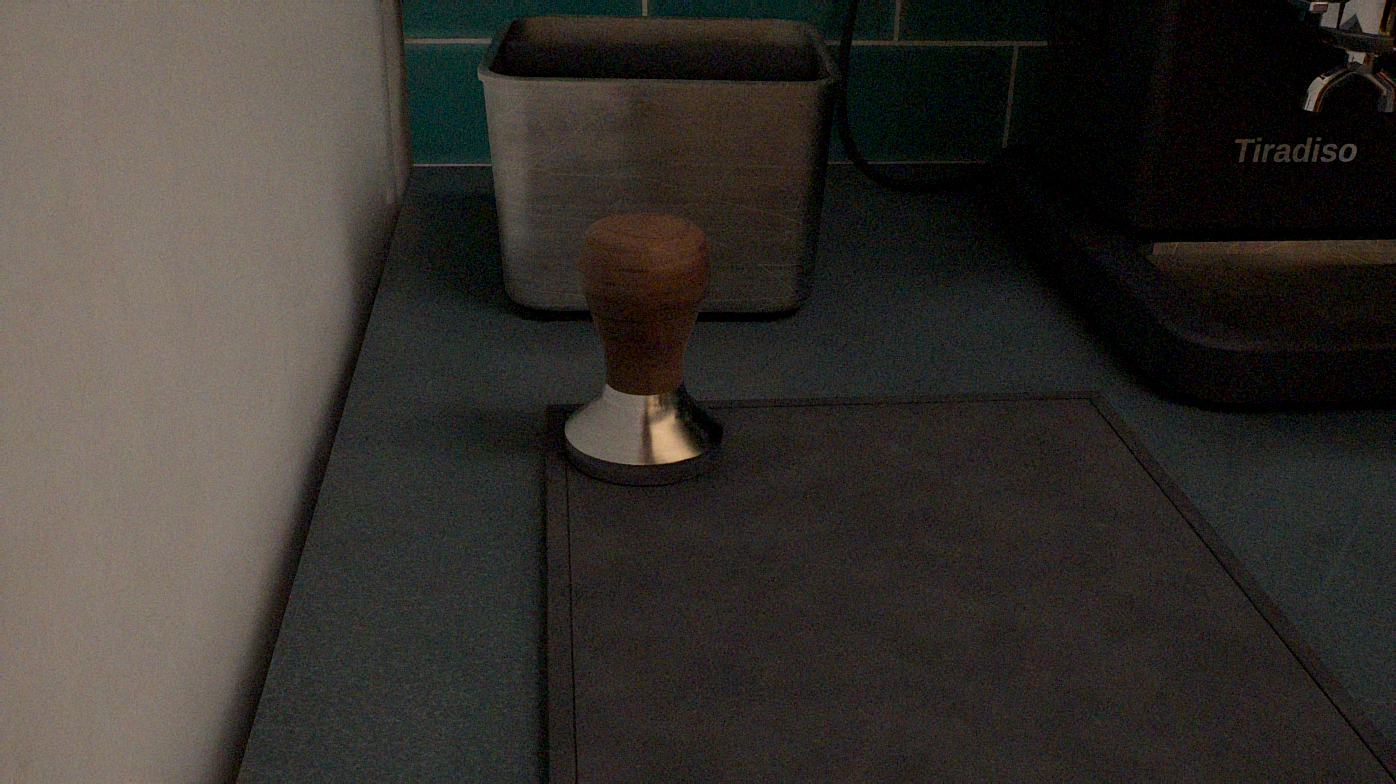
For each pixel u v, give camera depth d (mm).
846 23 820
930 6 844
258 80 467
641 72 651
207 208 394
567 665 394
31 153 263
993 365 607
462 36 819
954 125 878
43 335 266
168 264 353
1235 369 560
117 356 310
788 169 605
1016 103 877
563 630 409
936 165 884
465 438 532
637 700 381
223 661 398
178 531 355
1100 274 637
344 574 446
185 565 361
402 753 370
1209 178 656
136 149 329
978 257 732
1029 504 484
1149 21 631
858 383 587
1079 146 713
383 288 668
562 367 593
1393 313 605
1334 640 429
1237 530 487
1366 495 512
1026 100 877
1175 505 486
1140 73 642
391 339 614
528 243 616
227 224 418
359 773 362
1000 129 883
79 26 292
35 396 261
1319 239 674
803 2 834
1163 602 432
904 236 758
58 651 270
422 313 641
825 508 478
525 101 585
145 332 332
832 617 419
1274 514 498
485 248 722
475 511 483
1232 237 672
